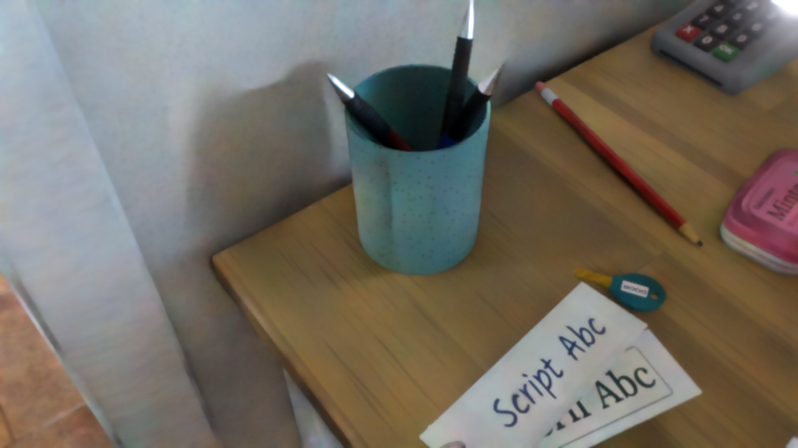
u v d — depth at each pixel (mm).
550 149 496
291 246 442
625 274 418
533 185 473
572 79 549
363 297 415
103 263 397
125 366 456
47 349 1353
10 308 1420
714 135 502
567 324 389
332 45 427
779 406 363
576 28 567
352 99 358
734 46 530
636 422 352
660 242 438
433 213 385
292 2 392
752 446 349
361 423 362
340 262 433
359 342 394
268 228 453
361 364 385
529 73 564
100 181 365
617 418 354
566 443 346
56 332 412
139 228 419
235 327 526
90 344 429
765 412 361
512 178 478
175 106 385
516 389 363
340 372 382
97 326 423
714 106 524
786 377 374
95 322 420
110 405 475
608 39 604
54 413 1264
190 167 415
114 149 378
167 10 351
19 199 345
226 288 442
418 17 456
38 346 1358
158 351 466
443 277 423
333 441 551
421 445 353
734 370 377
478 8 485
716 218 450
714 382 373
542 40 549
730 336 392
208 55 379
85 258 387
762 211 425
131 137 380
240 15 377
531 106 528
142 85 366
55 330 411
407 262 415
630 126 511
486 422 352
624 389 364
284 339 397
